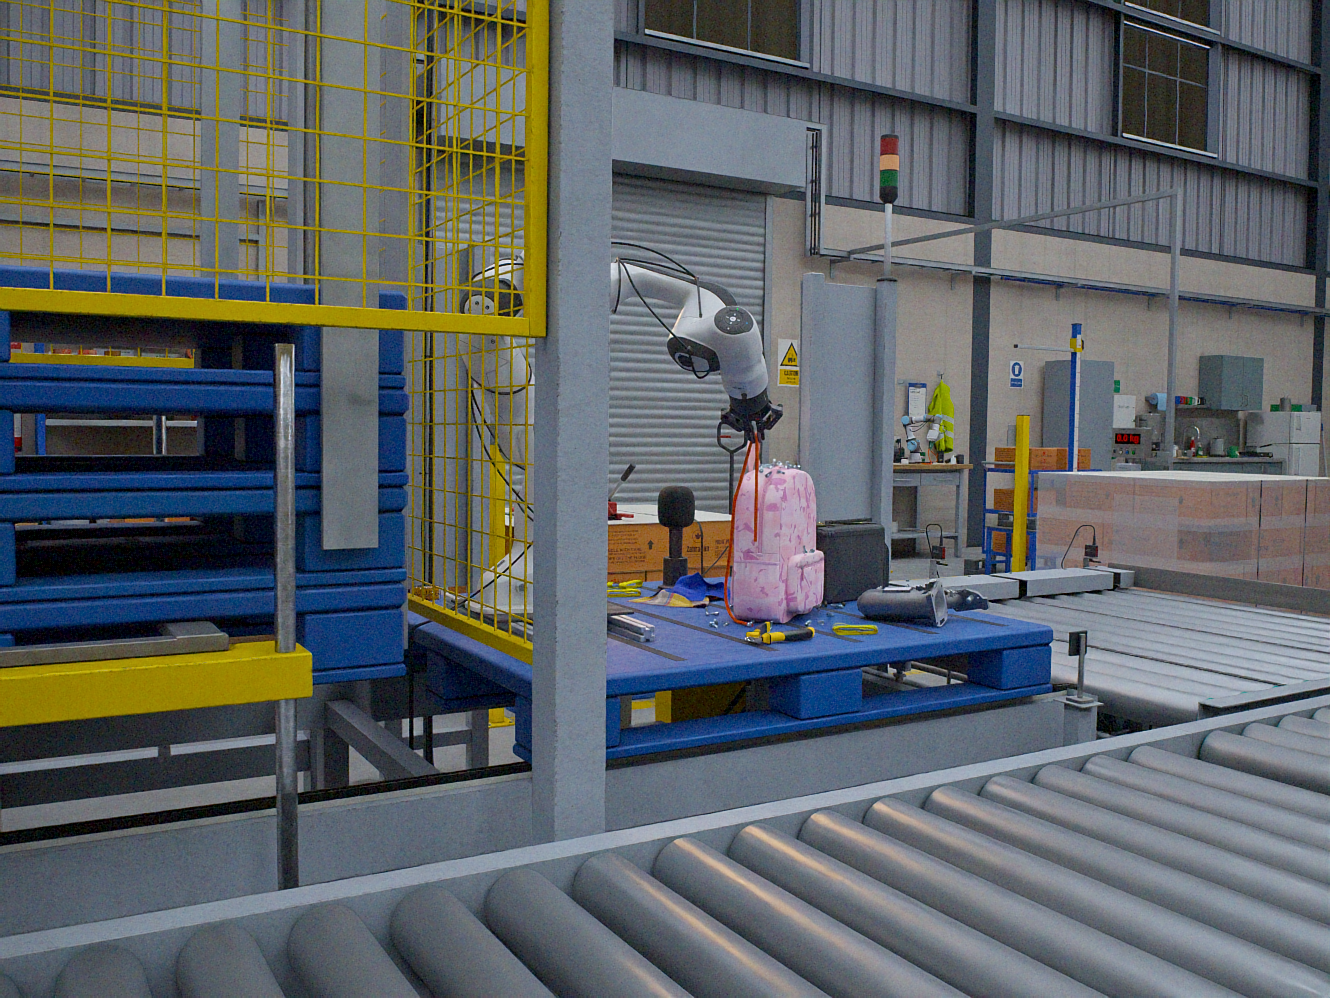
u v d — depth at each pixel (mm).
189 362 2672
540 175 1580
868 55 10941
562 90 1560
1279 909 1338
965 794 1769
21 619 1478
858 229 10734
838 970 1225
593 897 1441
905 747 2292
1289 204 14466
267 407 1622
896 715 2243
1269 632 3292
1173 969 1186
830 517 3755
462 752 4101
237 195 2546
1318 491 5703
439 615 2089
